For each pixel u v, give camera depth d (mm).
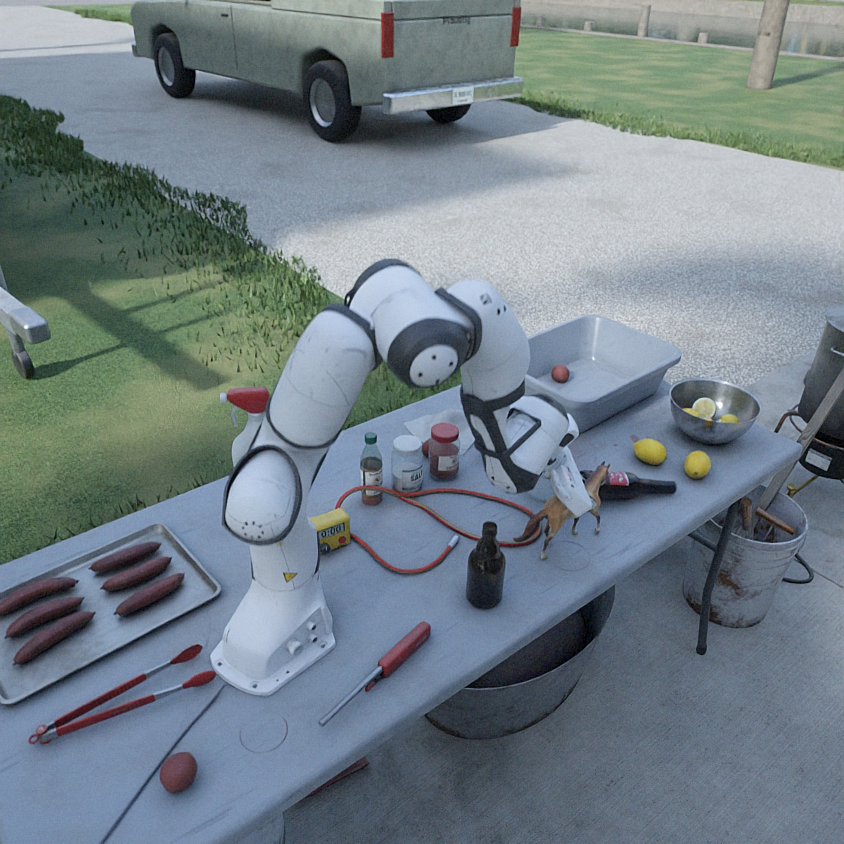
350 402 1030
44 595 1365
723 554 2041
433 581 1428
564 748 1948
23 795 1055
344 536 1491
